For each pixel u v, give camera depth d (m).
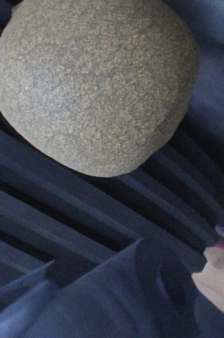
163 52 0.095
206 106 0.164
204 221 0.192
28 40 0.095
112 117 0.094
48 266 0.065
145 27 0.095
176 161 0.168
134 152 0.100
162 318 0.051
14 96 0.099
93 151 0.099
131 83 0.093
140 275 0.053
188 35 0.102
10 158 0.138
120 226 0.159
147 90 0.094
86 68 0.092
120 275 0.053
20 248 0.143
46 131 0.099
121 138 0.096
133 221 0.160
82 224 0.154
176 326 0.053
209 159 0.191
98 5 0.095
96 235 0.156
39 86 0.094
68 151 0.101
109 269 0.053
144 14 0.096
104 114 0.094
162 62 0.095
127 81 0.093
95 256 0.155
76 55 0.092
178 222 0.184
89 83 0.092
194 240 0.202
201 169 0.190
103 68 0.092
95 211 0.152
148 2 0.100
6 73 0.098
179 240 0.181
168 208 0.173
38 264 0.146
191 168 0.174
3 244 0.140
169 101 0.097
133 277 0.052
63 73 0.093
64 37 0.093
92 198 0.150
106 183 0.156
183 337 0.052
